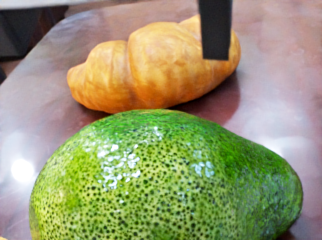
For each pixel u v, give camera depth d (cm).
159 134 13.5
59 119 31.0
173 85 26.3
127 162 12.8
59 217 12.9
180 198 12.5
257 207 14.2
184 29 27.4
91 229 12.5
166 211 12.4
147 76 26.1
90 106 29.8
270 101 27.4
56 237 13.0
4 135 30.9
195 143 13.6
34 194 14.2
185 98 27.7
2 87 38.0
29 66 40.5
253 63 32.1
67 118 30.9
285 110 26.3
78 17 49.9
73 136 15.0
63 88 34.9
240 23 39.0
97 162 13.0
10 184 26.0
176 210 12.4
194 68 26.1
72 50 41.4
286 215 16.2
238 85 29.8
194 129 14.1
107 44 27.8
